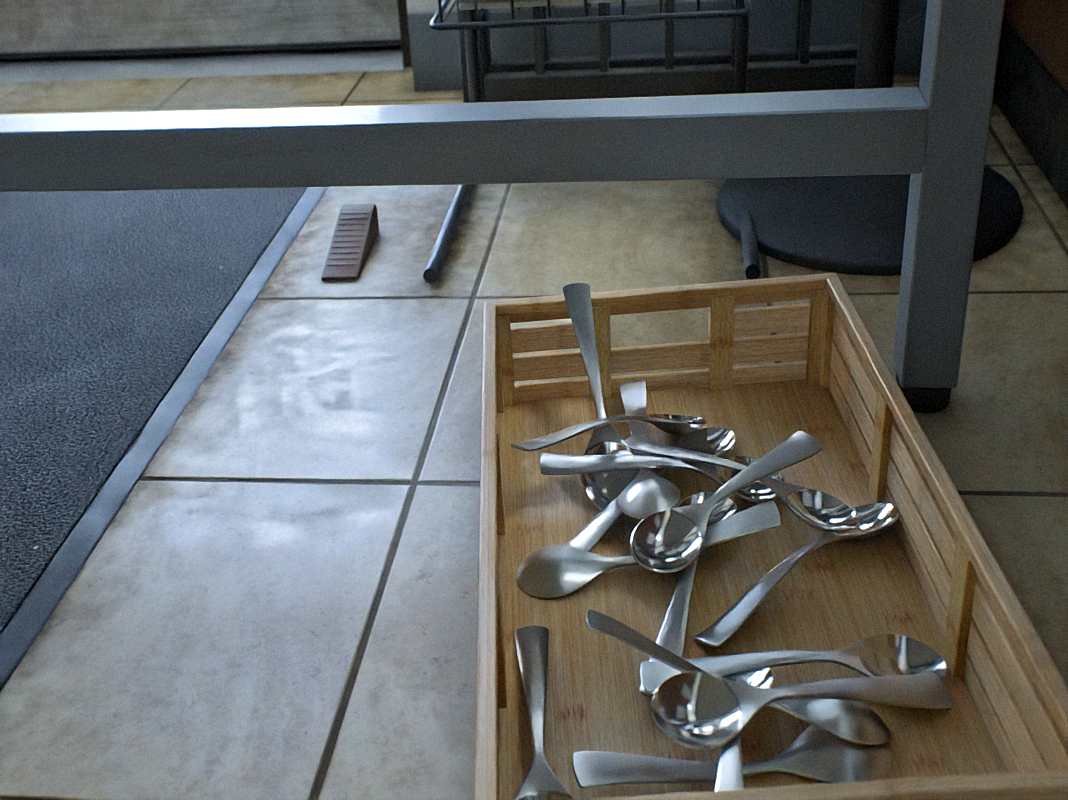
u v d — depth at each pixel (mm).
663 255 1241
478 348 1104
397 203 1417
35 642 808
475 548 856
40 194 1513
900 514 818
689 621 765
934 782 537
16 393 1086
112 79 1954
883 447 829
